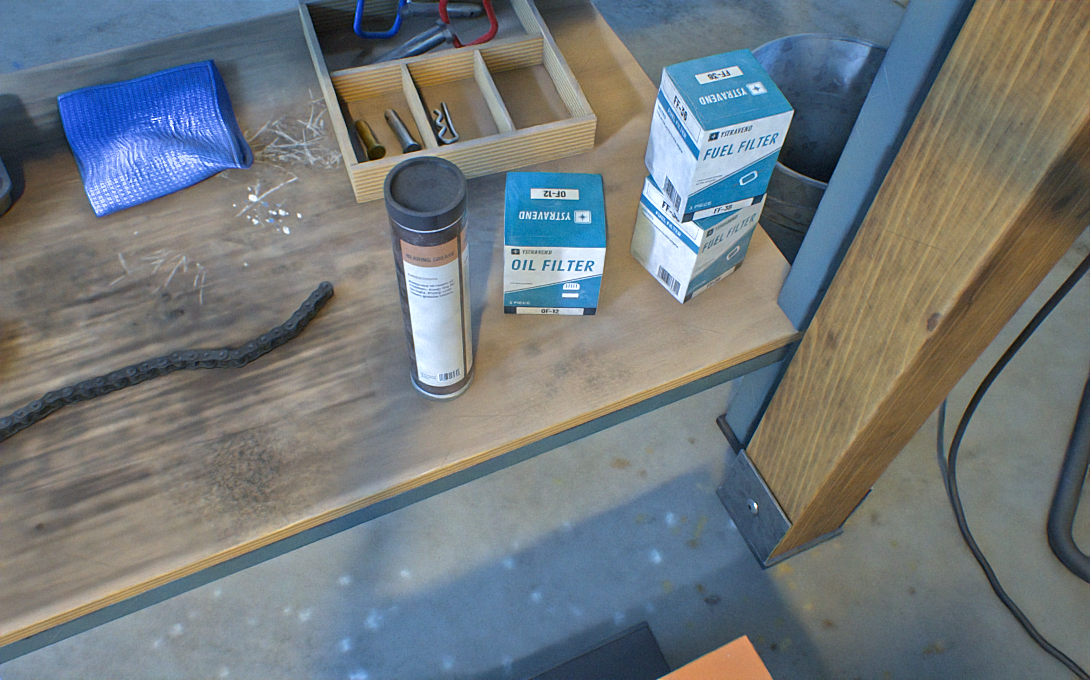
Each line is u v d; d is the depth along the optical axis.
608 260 0.862
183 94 0.952
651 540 0.959
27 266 0.829
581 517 0.970
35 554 0.679
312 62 1.003
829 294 0.681
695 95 0.687
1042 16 0.440
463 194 0.585
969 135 0.506
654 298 0.839
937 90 0.517
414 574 0.927
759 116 0.677
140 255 0.842
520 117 0.959
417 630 0.896
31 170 0.895
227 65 0.994
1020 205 0.490
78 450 0.728
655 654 0.726
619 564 0.943
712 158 0.694
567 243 0.745
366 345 0.796
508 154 0.904
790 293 0.815
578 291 0.793
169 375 0.771
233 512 0.705
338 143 0.934
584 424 0.786
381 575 0.925
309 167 0.914
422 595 0.916
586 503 0.979
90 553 0.681
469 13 1.035
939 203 0.544
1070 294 1.171
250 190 0.893
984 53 0.478
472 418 0.760
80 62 0.987
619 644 0.730
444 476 0.751
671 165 0.736
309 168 0.913
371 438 0.746
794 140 1.186
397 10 1.001
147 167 0.869
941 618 0.925
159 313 0.805
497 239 0.871
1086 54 0.425
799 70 1.106
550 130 0.897
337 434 0.746
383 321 0.812
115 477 0.717
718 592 0.930
